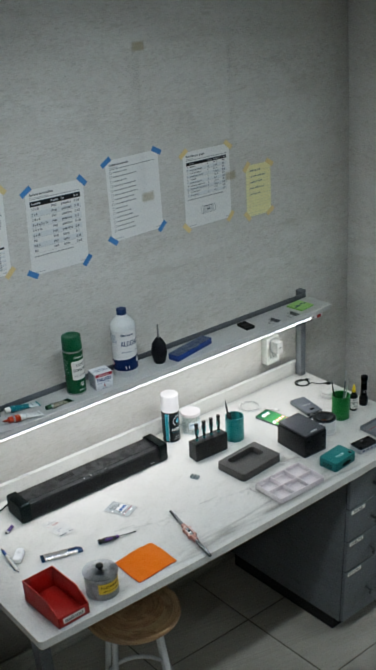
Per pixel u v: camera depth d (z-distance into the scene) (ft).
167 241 10.214
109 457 10.004
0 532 9.068
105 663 9.903
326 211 11.835
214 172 10.362
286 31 10.436
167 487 9.753
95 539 8.914
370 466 10.023
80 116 8.972
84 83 8.881
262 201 11.005
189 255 10.492
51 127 8.792
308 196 11.523
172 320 10.618
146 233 9.983
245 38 10.061
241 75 10.190
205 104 9.977
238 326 10.876
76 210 9.286
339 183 11.845
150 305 10.330
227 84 10.096
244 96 10.316
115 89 9.144
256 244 11.159
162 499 9.540
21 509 9.110
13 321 9.184
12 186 8.709
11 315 9.147
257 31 10.145
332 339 12.710
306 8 10.534
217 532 8.942
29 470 9.877
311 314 11.219
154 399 10.802
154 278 10.250
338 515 10.353
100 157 9.283
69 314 9.624
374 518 10.491
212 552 8.645
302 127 11.086
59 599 8.036
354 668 10.447
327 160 11.562
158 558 8.567
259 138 10.667
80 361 9.268
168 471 10.057
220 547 8.708
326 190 11.716
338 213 12.006
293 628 11.207
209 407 11.284
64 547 8.804
